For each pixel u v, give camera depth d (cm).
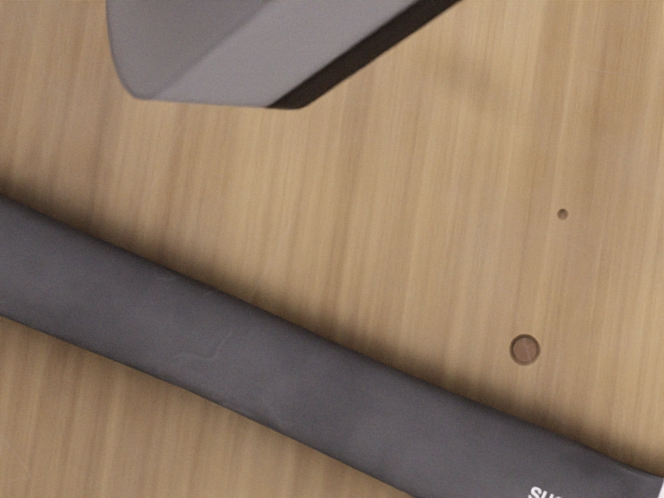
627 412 18.3
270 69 6.9
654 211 18.5
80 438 17.6
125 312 17.1
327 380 17.3
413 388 17.5
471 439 17.4
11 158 17.7
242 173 18.0
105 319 17.1
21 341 17.6
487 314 18.2
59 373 17.6
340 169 18.1
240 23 6.4
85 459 17.6
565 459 17.6
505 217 18.3
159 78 7.1
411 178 18.2
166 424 17.7
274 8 6.3
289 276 18.0
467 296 18.2
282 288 18.0
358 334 18.0
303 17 6.4
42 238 17.1
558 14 18.6
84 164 17.8
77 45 17.9
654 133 18.6
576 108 18.5
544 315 18.3
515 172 18.4
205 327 17.2
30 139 17.8
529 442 17.6
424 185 18.2
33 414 17.5
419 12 6.5
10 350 17.6
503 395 18.2
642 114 18.6
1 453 17.5
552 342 18.3
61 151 17.8
